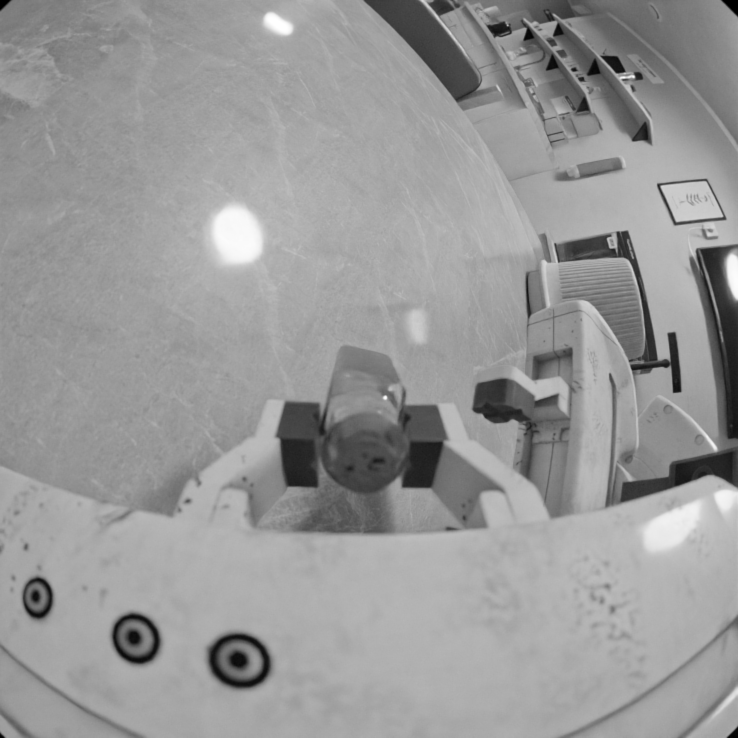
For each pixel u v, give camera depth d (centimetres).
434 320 30.5
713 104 76.4
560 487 12.5
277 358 16.9
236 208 15.4
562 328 15.0
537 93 183.5
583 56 153.7
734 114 58.9
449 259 35.1
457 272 36.4
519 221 75.9
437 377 29.8
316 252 19.7
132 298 11.3
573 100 163.3
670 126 113.8
